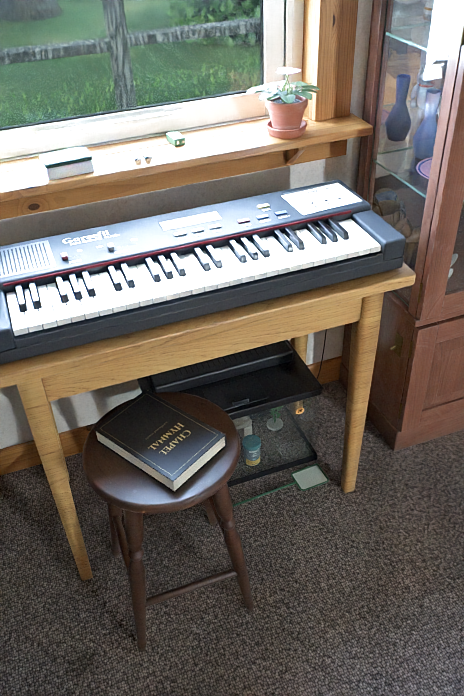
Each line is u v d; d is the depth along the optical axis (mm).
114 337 1155
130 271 1208
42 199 1388
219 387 1640
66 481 1317
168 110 1451
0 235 1416
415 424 1752
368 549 1566
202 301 1167
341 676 1335
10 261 1210
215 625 1430
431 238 1404
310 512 1655
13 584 1525
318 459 1792
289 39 1449
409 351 1595
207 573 1530
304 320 1306
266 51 1455
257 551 1572
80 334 1117
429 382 1681
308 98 1363
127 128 1444
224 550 1577
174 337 1159
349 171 1636
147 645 1400
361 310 1346
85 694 1325
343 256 1233
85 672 1359
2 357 1089
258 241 1255
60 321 1098
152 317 1149
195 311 1174
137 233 1279
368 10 1417
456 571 1512
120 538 1401
